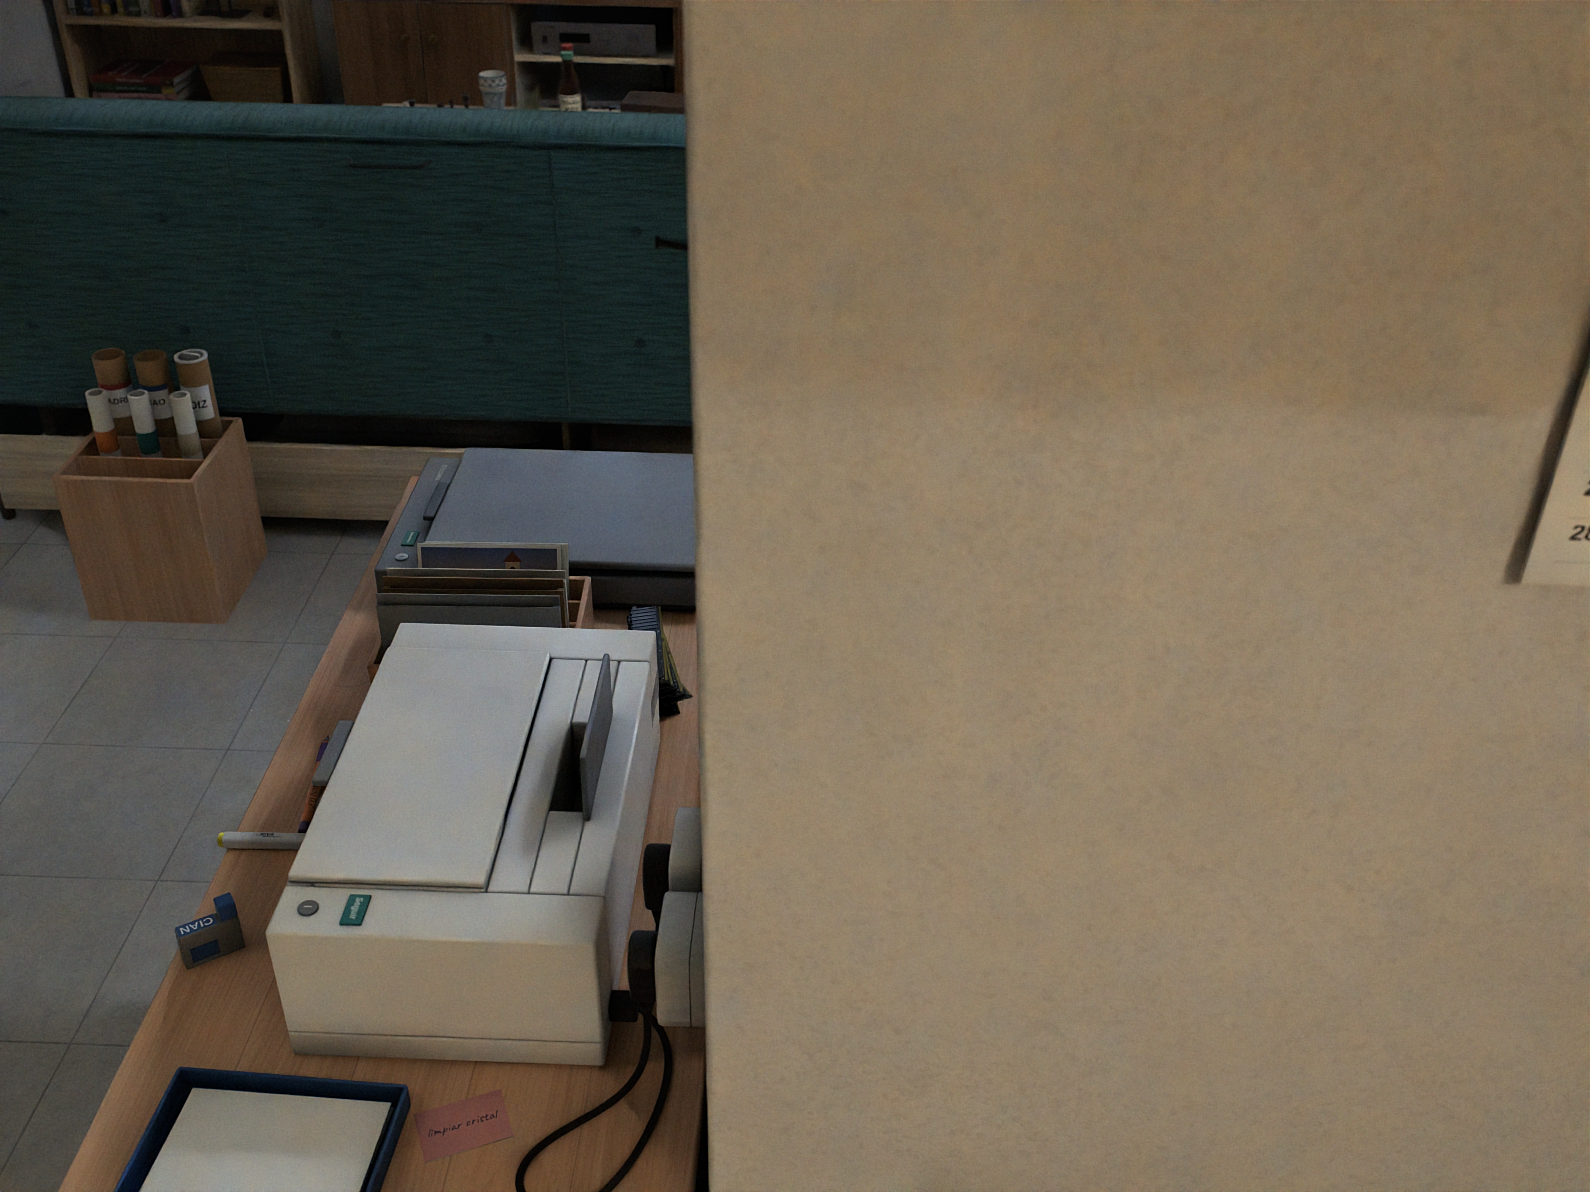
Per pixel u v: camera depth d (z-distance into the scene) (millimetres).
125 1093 1179
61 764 2738
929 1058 994
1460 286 706
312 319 3121
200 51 5745
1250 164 680
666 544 1731
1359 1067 986
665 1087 1186
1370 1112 1008
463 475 1853
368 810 1236
